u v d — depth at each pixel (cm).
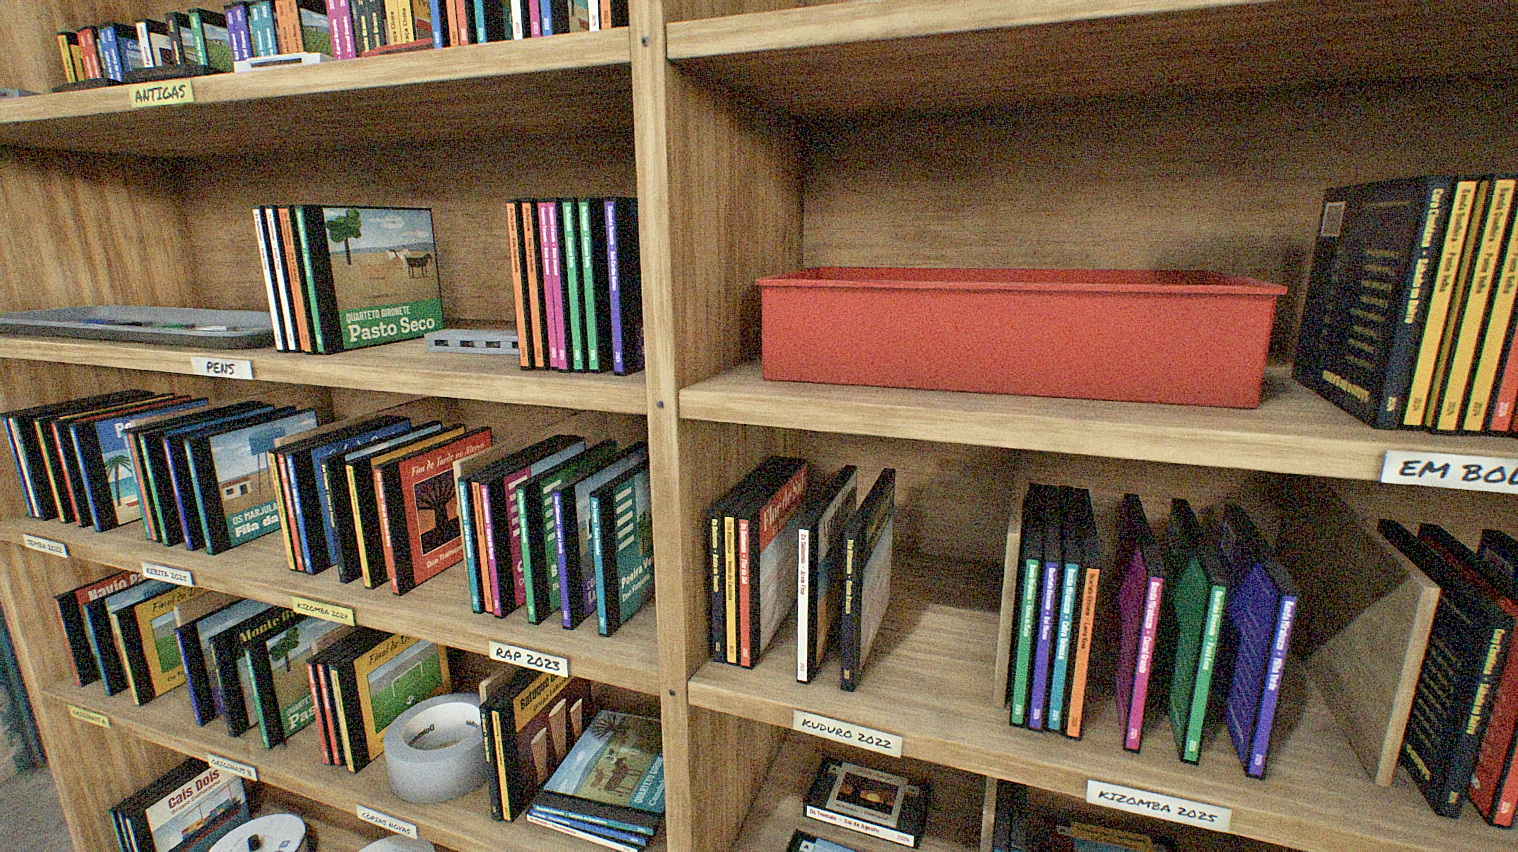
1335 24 37.1
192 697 82.7
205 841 105.7
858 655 53.6
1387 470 35.6
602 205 52.8
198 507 75.0
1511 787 39.9
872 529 54.5
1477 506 58.2
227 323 82.6
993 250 66.2
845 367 49.3
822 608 55.7
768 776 75.5
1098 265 63.5
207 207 100.2
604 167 77.8
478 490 61.1
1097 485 68.0
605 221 50.8
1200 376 42.7
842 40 40.0
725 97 52.1
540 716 72.5
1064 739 47.9
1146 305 42.7
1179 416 41.0
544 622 62.7
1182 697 46.6
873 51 42.0
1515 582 45.6
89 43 83.3
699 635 55.9
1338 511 52.0
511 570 63.8
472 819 70.3
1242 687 46.4
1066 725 47.8
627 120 67.9
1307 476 58.2
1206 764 45.6
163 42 81.8
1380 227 39.3
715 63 44.7
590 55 45.0
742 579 54.0
